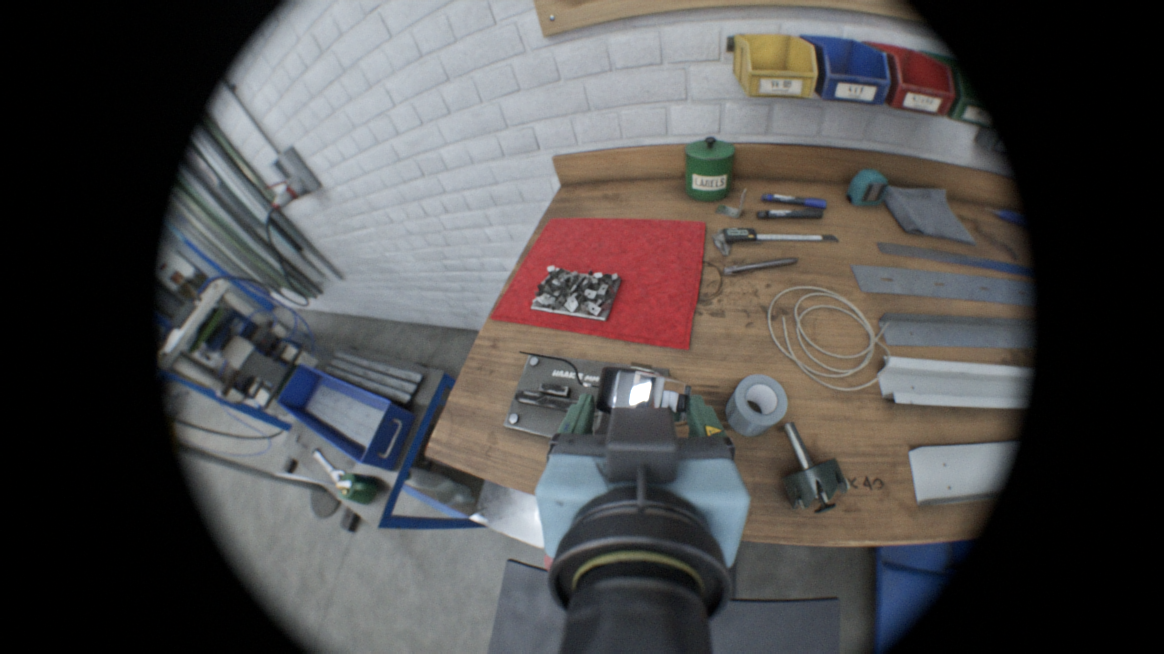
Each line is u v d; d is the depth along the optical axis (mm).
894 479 211
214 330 739
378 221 1036
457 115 621
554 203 664
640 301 423
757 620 228
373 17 416
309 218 1111
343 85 560
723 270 423
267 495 1239
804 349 323
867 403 265
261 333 852
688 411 221
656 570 75
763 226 473
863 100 291
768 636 214
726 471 115
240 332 785
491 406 374
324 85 555
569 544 84
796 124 472
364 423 717
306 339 1475
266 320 881
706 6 345
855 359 299
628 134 594
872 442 240
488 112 603
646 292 431
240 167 864
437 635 765
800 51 316
